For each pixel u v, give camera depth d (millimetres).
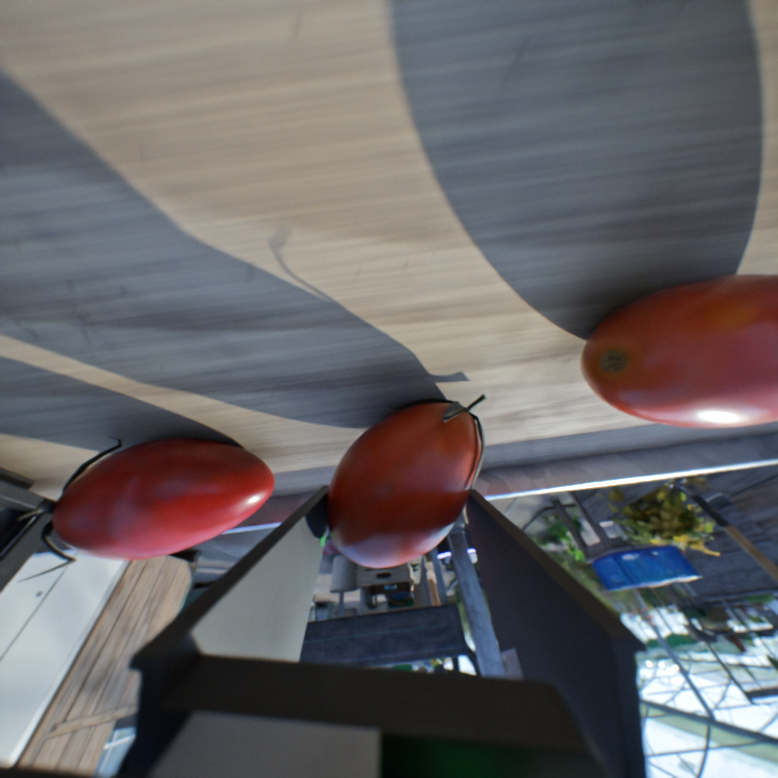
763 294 55
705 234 70
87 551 83
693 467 152
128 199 54
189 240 60
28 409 93
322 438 123
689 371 57
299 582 71
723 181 61
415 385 103
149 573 1712
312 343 84
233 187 54
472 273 72
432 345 89
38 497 118
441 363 95
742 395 56
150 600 1694
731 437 162
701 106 52
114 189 53
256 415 107
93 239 59
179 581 1929
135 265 63
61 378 85
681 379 58
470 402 113
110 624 1456
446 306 79
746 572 2068
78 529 80
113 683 1428
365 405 109
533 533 2706
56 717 1190
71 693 1255
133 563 1619
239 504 101
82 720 1280
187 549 2121
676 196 63
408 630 1088
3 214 54
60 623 1237
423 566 2283
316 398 103
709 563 2311
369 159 53
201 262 64
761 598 2108
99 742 1333
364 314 78
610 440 151
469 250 67
